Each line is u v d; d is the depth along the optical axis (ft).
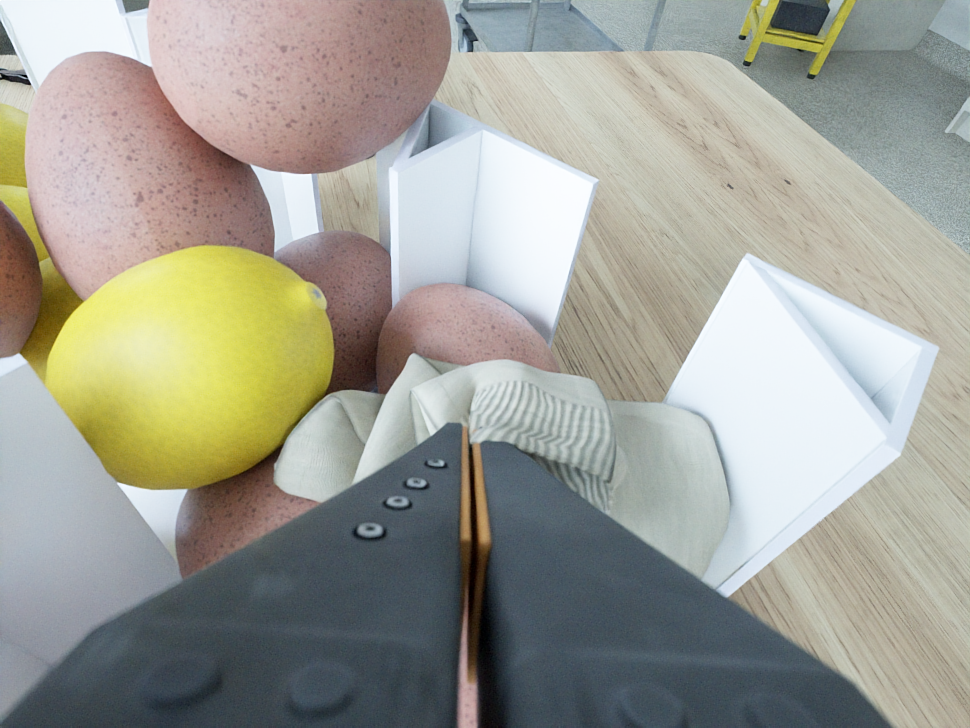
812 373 0.404
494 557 0.212
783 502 0.445
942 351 0.991
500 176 0.569
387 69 0.442
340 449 0.438
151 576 0.521
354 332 0.614
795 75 8.426
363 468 0.426
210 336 0.373
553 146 1.314
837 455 0.390
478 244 0.644
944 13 9.194
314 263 0.619
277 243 0.908
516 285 0.642
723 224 1.177
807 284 0.444
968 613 0.689
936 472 0.821
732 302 0.479
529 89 1.493
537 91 1.490
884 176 6.686
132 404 0.375
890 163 6.914
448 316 0.524
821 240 1.175
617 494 0.473
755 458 0.471
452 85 1.463
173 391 0.373
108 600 0.492
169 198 0.466
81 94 0.447
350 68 0.421
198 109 0.425
